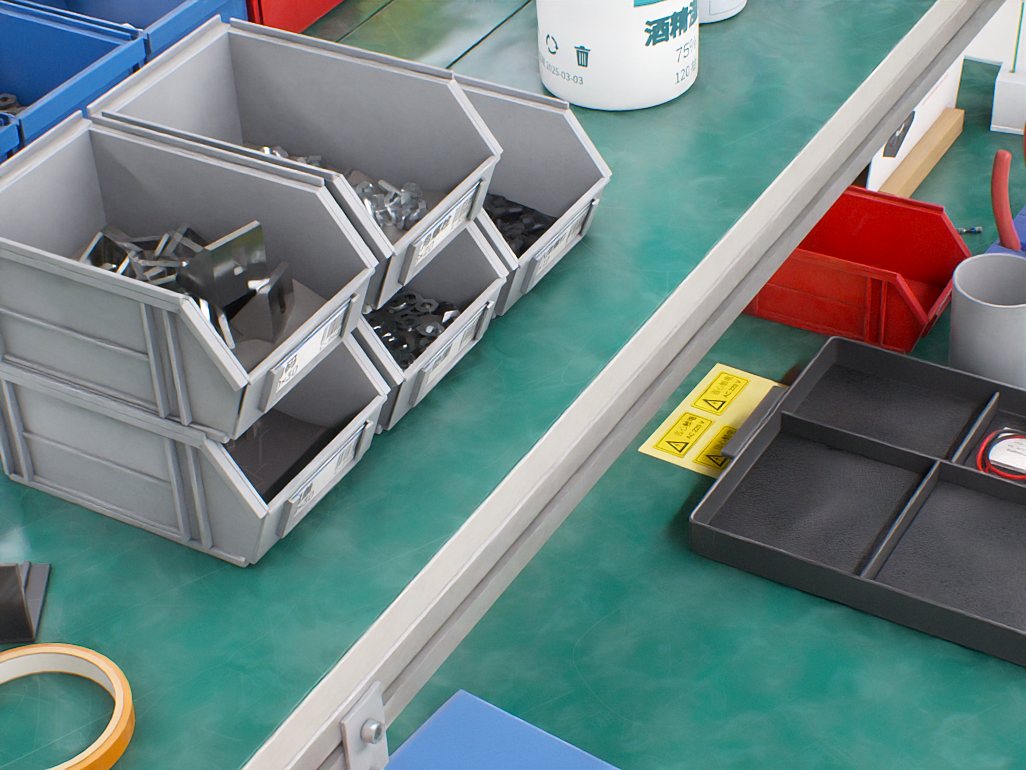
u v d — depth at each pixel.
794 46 1.325
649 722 1.338
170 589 0.943
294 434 1.011
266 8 1.320
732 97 1.277
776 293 1.668
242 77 1.076
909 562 1.440
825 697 1.350
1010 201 1.810
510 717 1.345
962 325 1.569
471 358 1.073
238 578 0.947
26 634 0.915
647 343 1.102
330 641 0.912
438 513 0.977
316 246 0.955
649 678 1.370
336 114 1.057
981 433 1.547
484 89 1.151
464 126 1.019
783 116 1.256
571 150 1.136
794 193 1.232
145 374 0.915
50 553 0.966
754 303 1.678
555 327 1.092
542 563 1.463
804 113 1.258
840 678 1.363
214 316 0.943
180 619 0.927
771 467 1.527
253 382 0.883
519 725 1.339
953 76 1.885
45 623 0.928
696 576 1.446
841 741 1.319
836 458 1.532
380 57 1.029
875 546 1.454
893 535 1.444
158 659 0.907
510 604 1.431
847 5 1.367
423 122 1.031
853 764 1.303
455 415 1.036
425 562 0.950
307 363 0.935
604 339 1.082
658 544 1.474
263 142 1.094
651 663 1.381
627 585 1.442
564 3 1.237
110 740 0.854
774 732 1.327
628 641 1.398
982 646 1.370
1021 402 1.556
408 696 0.966
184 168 0.971
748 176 1.203
